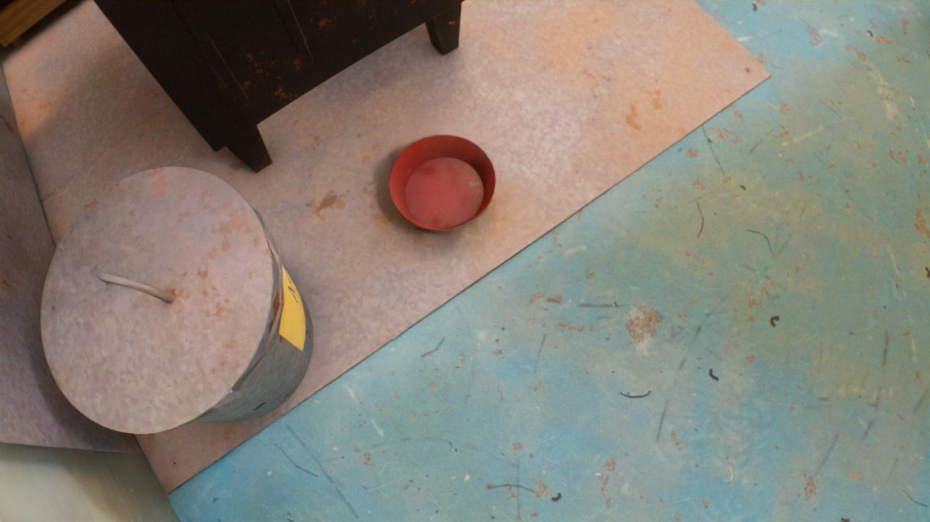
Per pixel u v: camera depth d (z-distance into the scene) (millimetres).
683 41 902
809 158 838
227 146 768
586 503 715
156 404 512
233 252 550
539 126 863
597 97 875
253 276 545
